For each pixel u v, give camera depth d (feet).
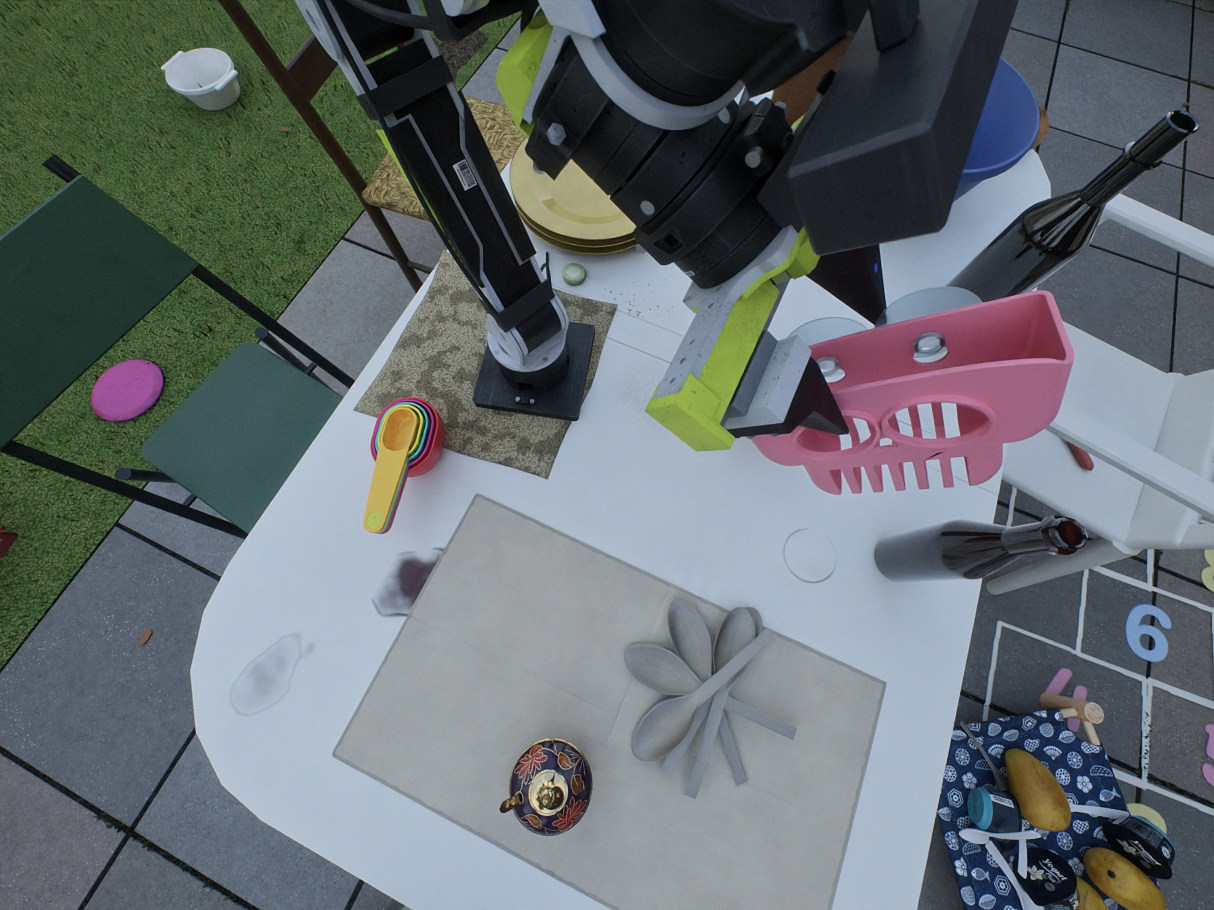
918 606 1.769
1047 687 3.830
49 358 2.198
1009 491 4.358
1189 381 3.108
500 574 1.778
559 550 1.810
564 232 2.099
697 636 1.707
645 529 1.845
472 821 1.530
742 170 0.529
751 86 0.389
